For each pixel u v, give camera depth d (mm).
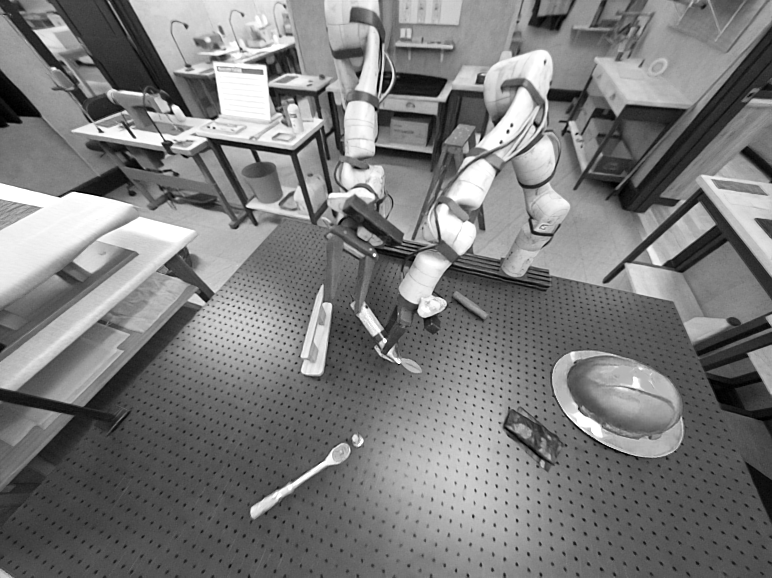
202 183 2138
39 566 560
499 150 469
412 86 2658
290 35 4565
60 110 2401
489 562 556
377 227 445
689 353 843
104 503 624
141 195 2819
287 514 608
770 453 1094
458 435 705
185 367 832
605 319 926
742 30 1763
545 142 589
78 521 604
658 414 615
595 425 696
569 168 3079
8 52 2074
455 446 689
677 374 801
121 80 3281
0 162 2160
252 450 688
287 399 768
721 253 1557
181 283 1259
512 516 601
